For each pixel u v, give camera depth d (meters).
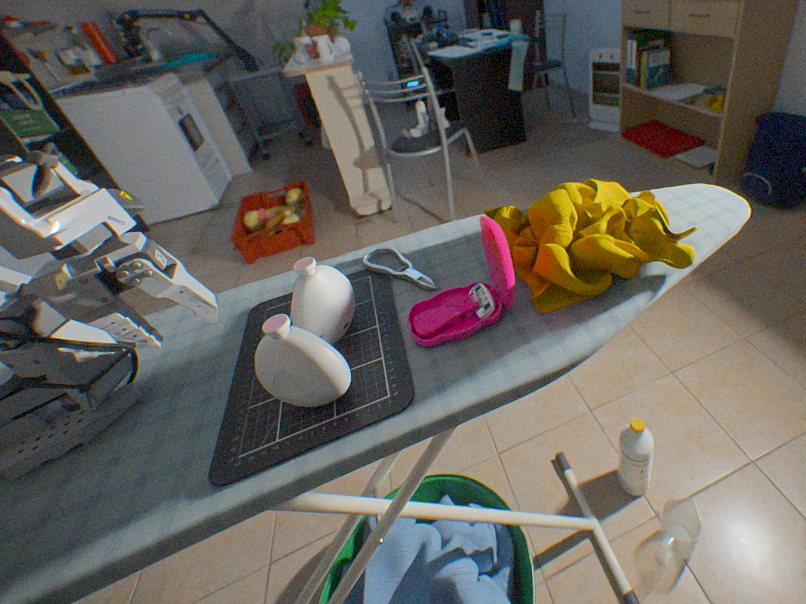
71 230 0.306
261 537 1.088
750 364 1.328
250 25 3.926
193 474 0.350
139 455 0.372
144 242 0.345
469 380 0.393
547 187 2.532
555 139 3.178
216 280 2.131
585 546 0.978
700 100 2.280
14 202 0.283
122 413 0.413
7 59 2.155
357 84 2.337
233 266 2.224
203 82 3.055
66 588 0.298
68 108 2.379
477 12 4.173
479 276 0.524
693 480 1.066
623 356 1.418
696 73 2.530
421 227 2.320
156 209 2.756
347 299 0.450
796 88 2.001
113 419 0.407
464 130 2.299
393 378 0.403
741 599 0.874
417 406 0.376
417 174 2.947
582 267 0.474
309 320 0.407
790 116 1.917
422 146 2.102
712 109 2.140
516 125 3.119
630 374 1.354
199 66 2.973
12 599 0.296
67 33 2.938
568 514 1.037
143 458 0.369
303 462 0.345
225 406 0.404
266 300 0.537
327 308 0.421
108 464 0.370
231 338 0.485
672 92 2.447
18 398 0.373
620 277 0.489
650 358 1.396
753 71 1.961
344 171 2.470
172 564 1.070
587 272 0.497
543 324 0.442
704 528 0.979
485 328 0.447
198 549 1.088
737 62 1.900
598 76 3.125
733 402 1.228
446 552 0.811
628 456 0.968
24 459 0.370
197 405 0.409
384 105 4.696
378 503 0.647
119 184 2.622
